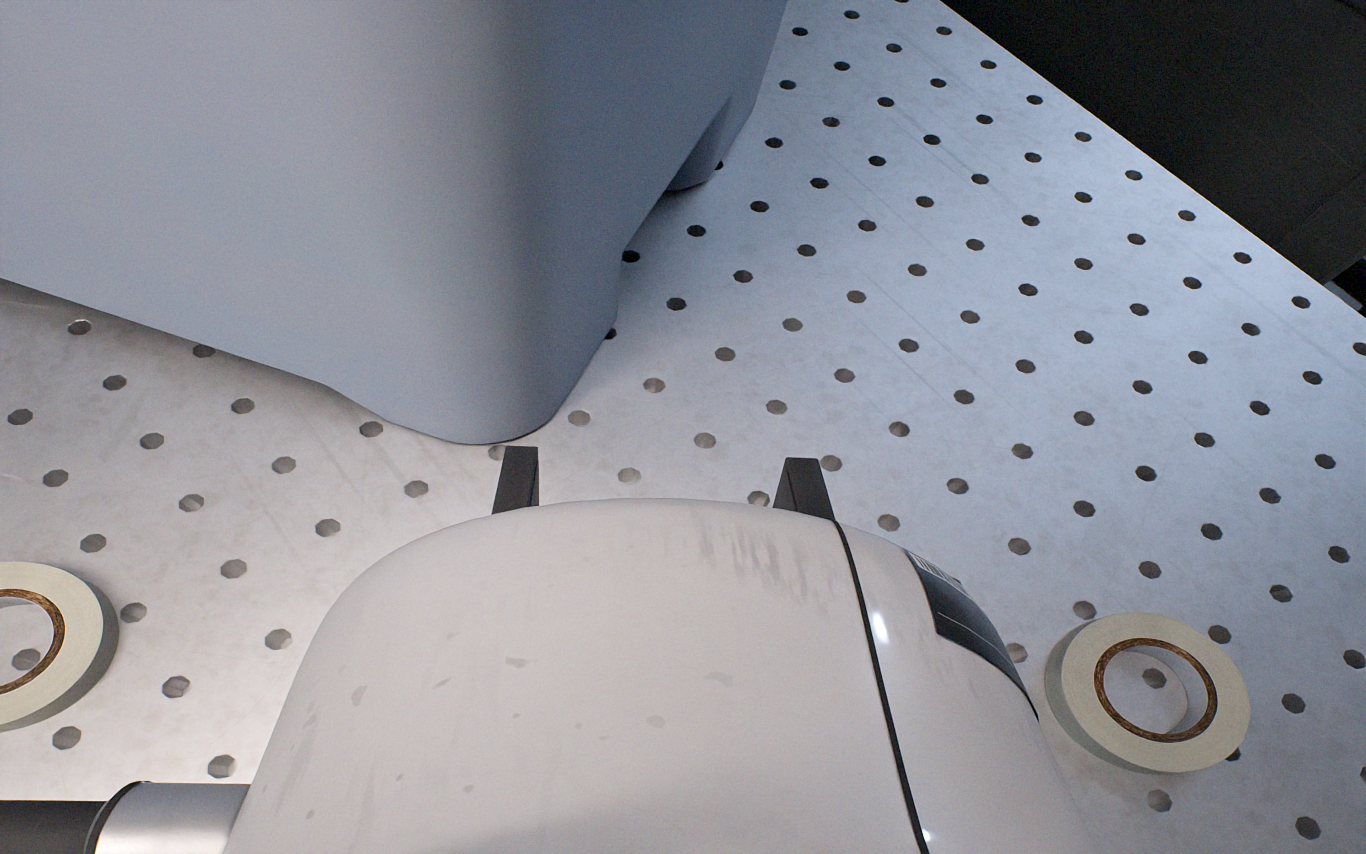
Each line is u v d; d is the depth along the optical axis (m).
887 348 0.280
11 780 0.204
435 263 0.161
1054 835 0.069
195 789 0.081
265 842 0.066
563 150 0.154
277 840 0.066
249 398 0.255
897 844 0.061
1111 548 0.253
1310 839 0.220
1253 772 0.226
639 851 0.057
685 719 0.067
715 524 0.088
